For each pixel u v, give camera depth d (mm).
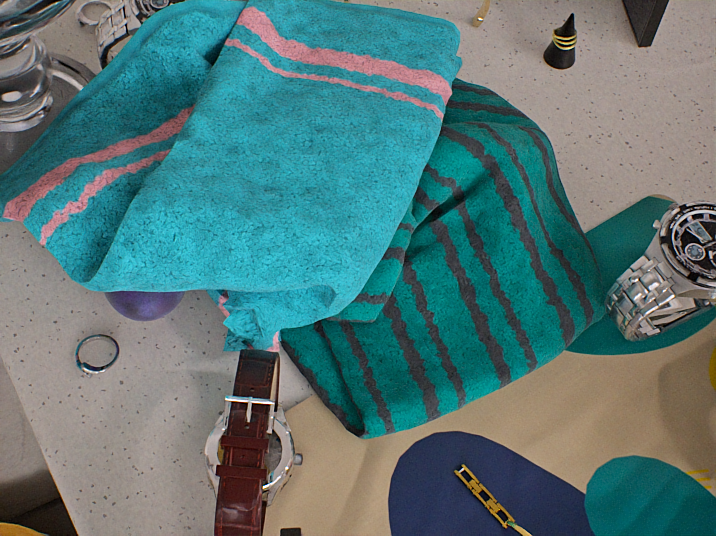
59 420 534
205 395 544
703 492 530
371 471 527
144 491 519
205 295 571
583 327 556
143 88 582
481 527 516
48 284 570
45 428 531
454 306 558
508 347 546
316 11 625
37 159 555
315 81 578
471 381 538
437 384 536
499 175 565
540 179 579
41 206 506
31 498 1313
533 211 567
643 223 605
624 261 592
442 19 622
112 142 554
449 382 537
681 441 543
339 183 531
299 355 552
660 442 542
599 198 614
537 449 537
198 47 579
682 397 554
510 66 657
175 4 578
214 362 553
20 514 1333
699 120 644
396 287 560
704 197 618
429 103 574
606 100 648
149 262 495
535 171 576
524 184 567
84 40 650
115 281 495
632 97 650
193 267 500
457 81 630
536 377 556
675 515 524
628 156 629
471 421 542
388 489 523
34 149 565
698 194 618
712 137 639
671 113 646
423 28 617
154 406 540
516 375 542
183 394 544
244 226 505
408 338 552
